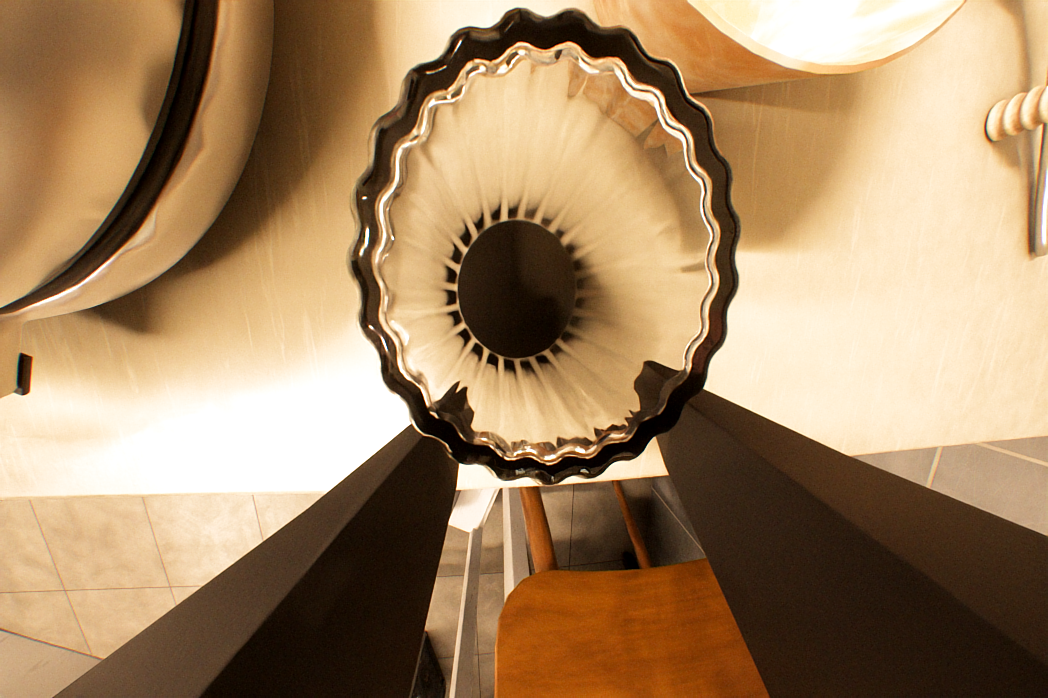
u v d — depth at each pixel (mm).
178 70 65
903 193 144
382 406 134
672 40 78
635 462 155
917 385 170
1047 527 247
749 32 116
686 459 51
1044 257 164
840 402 165
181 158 74
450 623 1053
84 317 112
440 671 1076
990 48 135
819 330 154
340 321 125
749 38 63
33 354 112
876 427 172
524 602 276
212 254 114
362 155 114
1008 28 134
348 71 108
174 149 72
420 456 51
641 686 231
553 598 287
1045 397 188
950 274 158
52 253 63
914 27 70
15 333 83
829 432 168
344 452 136
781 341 152
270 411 128
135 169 65
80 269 73
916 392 171
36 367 113
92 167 59
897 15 76
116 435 122
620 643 259
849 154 137
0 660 152
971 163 146
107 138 58
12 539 813
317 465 135
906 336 162
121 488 126
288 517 904
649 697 225
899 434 176
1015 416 188
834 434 169
